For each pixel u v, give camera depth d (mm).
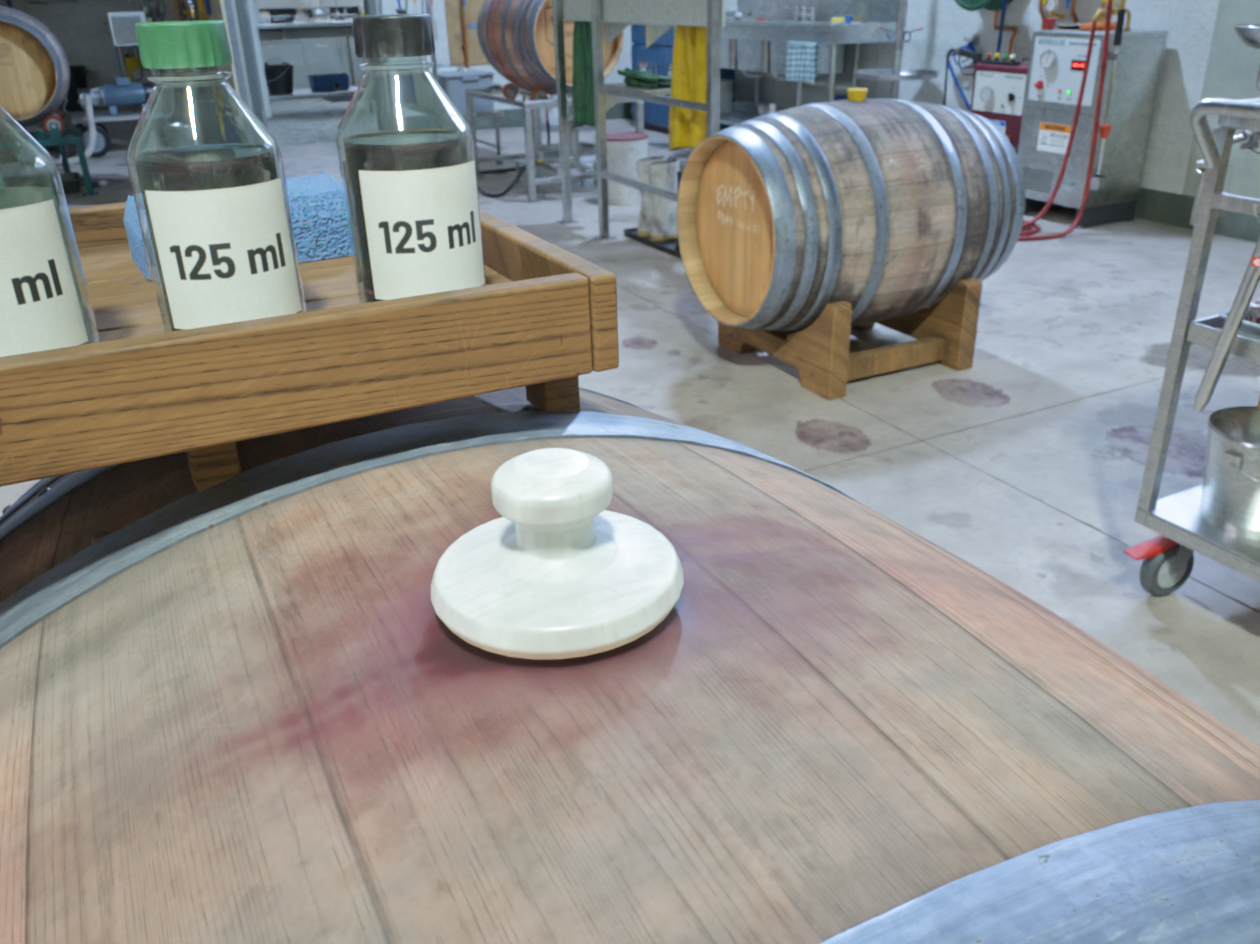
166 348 338
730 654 275
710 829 219
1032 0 5705
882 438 2852
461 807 229
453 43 8836
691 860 212
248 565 339
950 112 3193
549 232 5316
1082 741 266
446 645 279
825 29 6391
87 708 294
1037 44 5166
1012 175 3202
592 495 270
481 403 480
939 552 409
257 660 289
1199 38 4910
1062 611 2058
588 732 246
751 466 447
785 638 285
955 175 3040
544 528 271
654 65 8626
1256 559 1839
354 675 274
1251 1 4658
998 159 3166
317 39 12096
